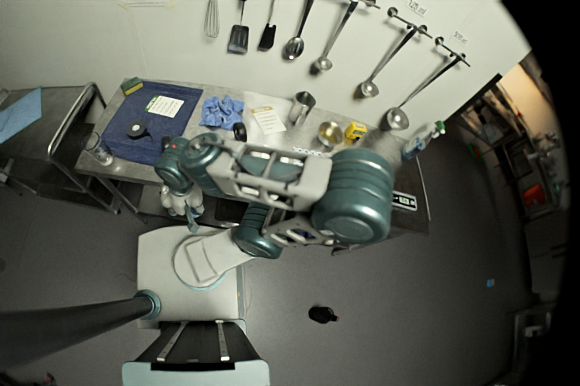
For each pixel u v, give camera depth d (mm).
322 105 934
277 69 799
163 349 305
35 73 821
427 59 547
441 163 2240
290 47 691
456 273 1703
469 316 1537
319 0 495
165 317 546
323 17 548
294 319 1444
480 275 1731
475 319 1527
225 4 563
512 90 2404
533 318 1481
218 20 624
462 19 345
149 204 1347
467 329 1482
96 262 1424
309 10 513
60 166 800
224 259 543
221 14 601
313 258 1616
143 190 1374
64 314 191
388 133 964
